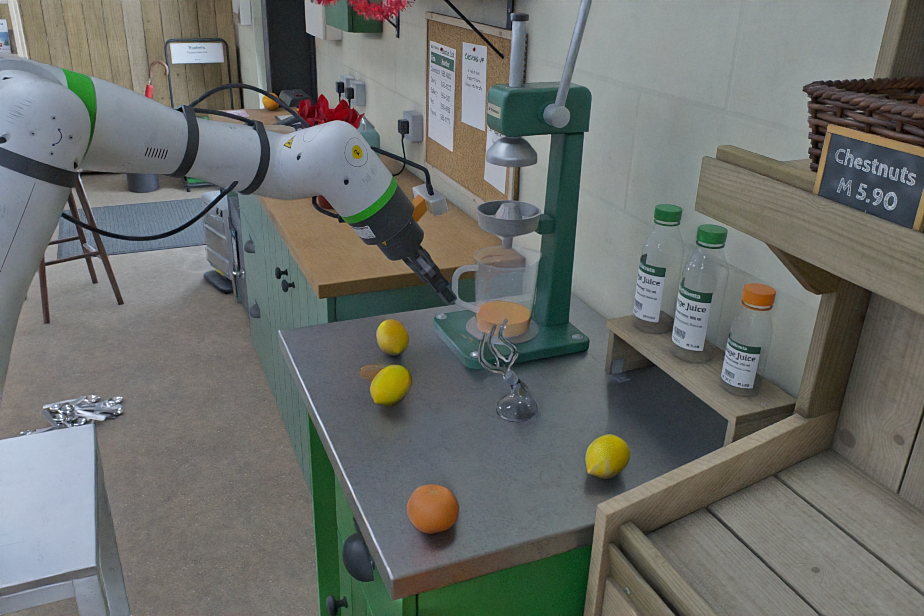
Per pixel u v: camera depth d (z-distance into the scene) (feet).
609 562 3.222
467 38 6.479
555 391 4.284
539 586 3.422
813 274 3.015
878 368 3.198
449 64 6.899
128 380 10.045
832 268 2.155
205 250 12.984
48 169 2.700
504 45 5.881
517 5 5.720
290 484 8.205
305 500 7.976
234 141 3.822
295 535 7.501
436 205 4.071
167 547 7.306
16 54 15.357
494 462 3.677
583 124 4.348
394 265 5.909
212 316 11.821
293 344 4.702
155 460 8.520
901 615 2.727
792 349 3.693
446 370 4.464
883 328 3.150
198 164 3.737
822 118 2.387
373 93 9.279
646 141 4.516
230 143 3.806
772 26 3.540
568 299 4.821
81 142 2.785
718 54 3.881
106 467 8.384
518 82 4.183
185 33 18.175
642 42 4.426
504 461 3.686
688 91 4.123
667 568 2.927
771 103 3.607
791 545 3.062
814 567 2.956
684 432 3.951
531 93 4.153
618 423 4.010
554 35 5.298
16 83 2.662
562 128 4.307
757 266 3.831
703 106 4.032
